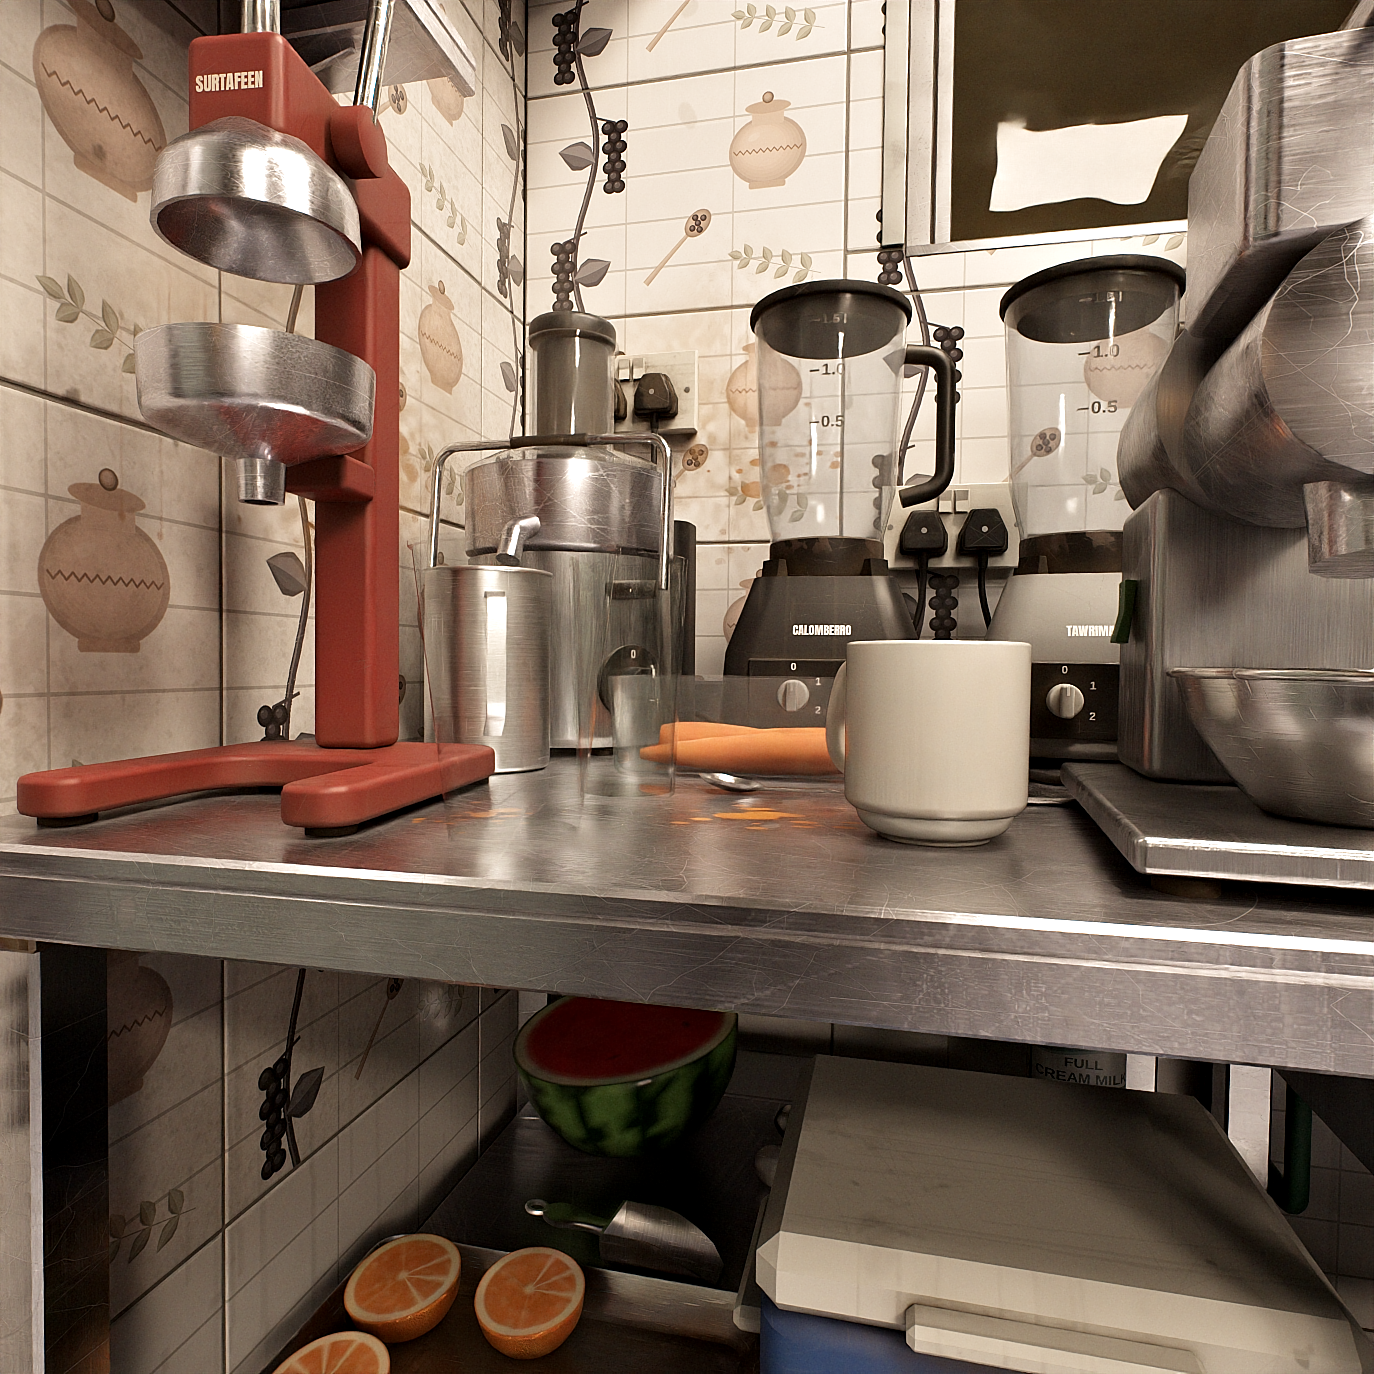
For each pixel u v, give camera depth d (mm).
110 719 520
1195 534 431
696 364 993
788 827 429
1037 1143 501
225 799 494
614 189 1045
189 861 349
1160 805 369
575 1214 691
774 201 1002
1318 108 306
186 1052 580
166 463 556
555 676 725
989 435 955
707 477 1028
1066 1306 384
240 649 622
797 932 294
